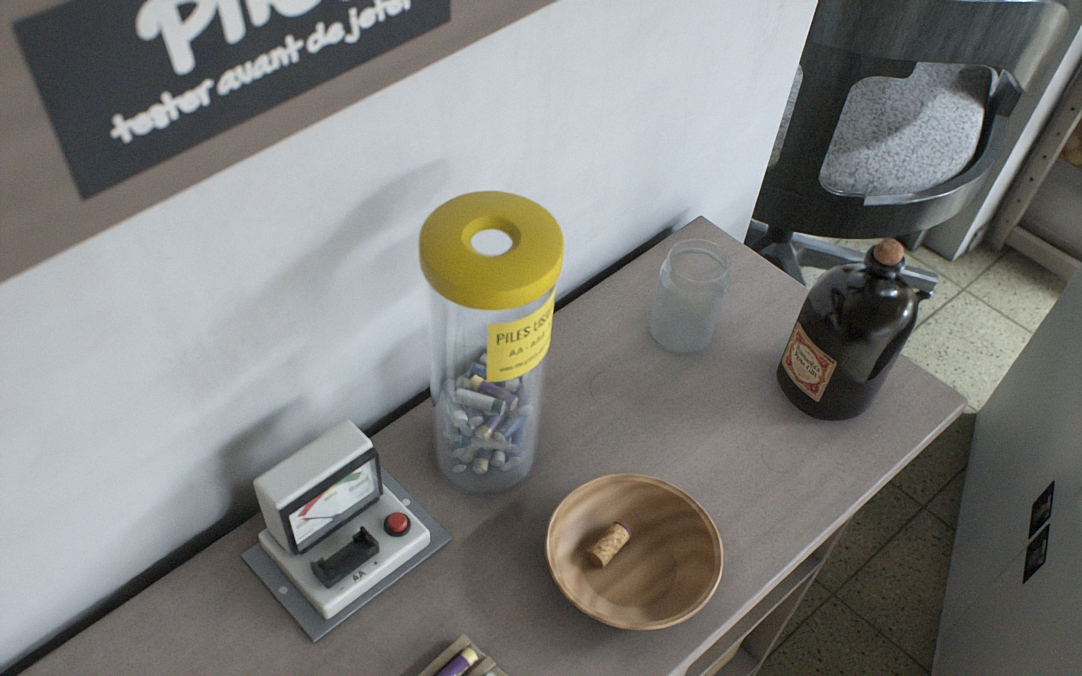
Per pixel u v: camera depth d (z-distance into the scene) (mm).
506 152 961
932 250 2509
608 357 1146
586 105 1001
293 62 666
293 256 850
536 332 852
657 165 1176
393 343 1037
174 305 792
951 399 1119
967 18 1433
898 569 1994
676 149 1182
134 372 809
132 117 609
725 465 1064
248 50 636
